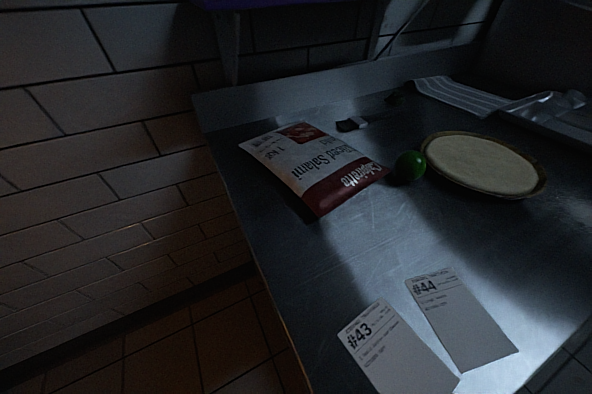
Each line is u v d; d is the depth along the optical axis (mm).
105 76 448
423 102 694
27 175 496
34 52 386
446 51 772
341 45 627
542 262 320
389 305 280
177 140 594
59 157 501
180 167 648
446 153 483
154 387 918
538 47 717
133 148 558
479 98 695
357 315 274
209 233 887
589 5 629
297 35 558
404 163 411
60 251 650
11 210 526
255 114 606
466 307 278
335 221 375
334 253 333
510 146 495
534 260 322
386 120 616
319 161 411
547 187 426
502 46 792
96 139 510
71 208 585
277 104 616
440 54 769
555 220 372
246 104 577
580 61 653
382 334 258
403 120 615
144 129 541
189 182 694
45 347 889
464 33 804
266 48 545
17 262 616
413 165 402
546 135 543
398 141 542
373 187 431
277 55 567
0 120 421
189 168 663
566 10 645
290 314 275
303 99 642
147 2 409
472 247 338
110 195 609
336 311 277
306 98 644
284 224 371
